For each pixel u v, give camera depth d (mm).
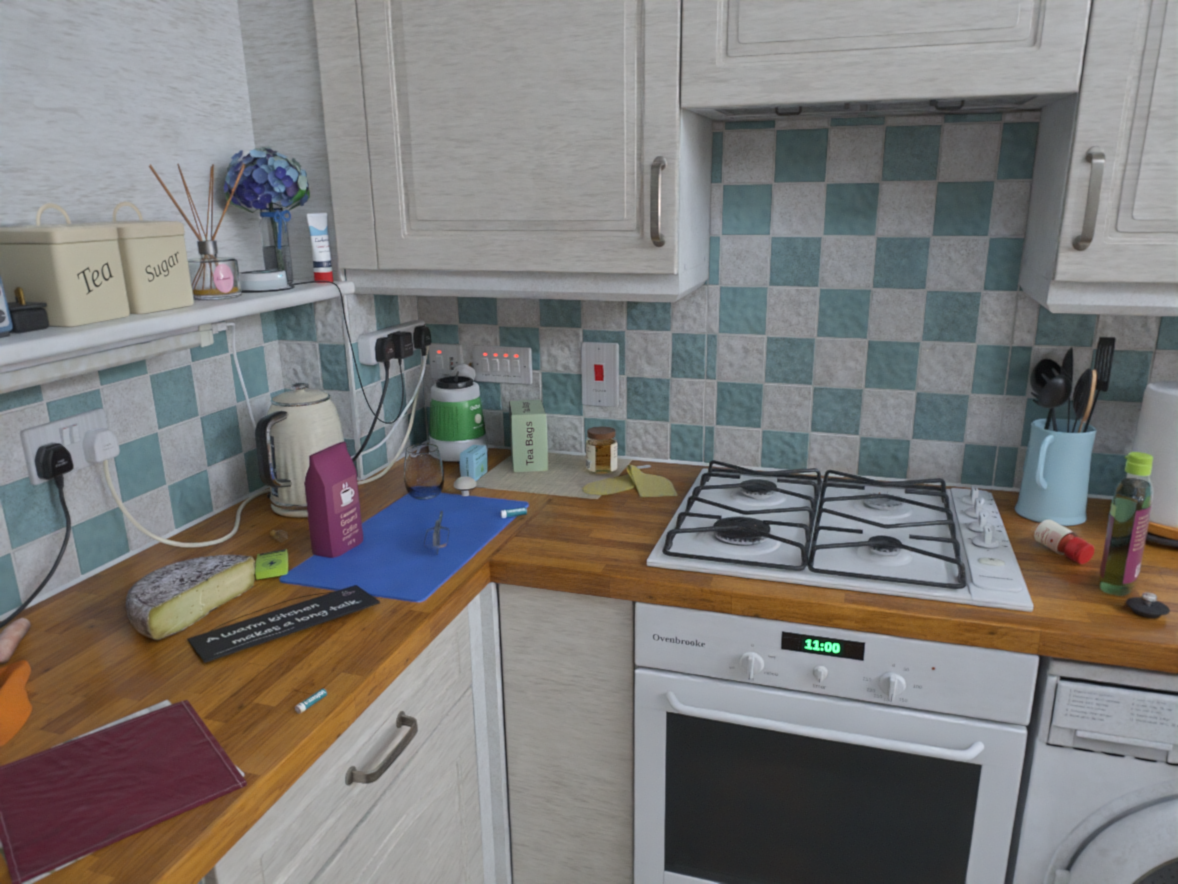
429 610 1275
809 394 1813
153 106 1468
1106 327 1611
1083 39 1239
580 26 1443
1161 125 1240
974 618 1232
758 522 1500
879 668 1289
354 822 1132
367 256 1685
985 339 1679
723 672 1371
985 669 1240
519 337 1976
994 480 1751
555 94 1487
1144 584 1329
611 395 1938
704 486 1642
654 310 1862
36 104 1265
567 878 1615
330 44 1584
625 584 1377
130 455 1470
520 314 1959
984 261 1641
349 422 1824
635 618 1393
